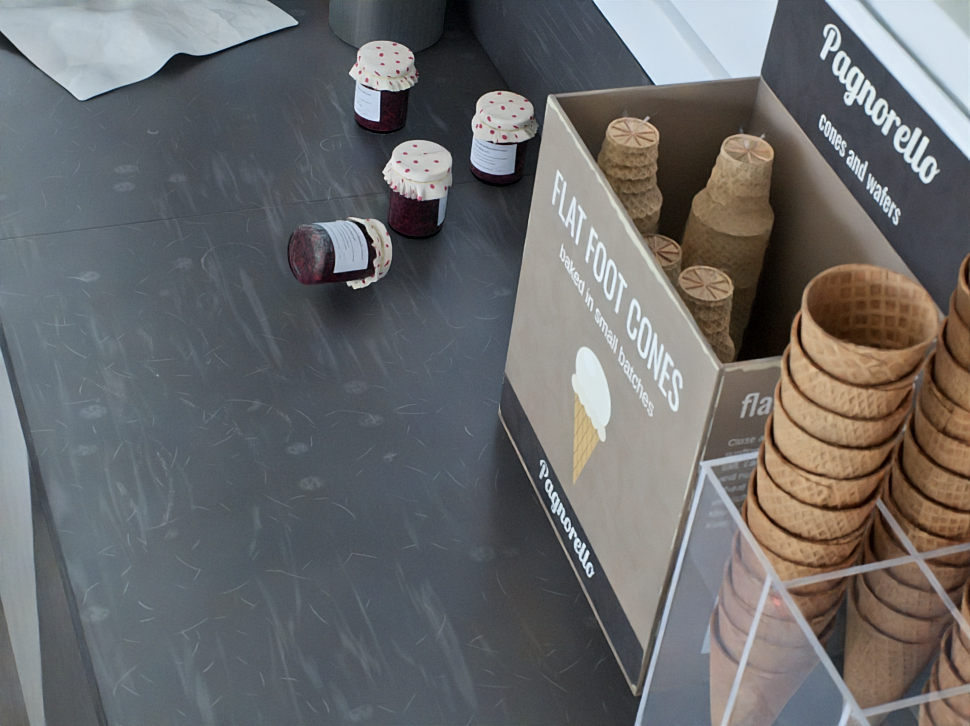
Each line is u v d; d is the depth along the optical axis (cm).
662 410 117.5
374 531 137.4
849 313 100.2
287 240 162.1
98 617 128.4
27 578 191.3
